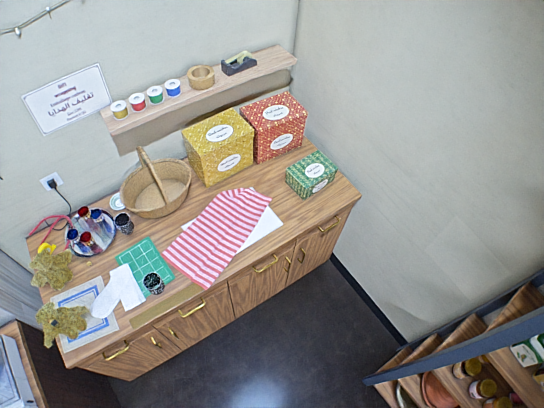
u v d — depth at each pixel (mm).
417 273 1624
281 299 2233
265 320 2145
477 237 1194
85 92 1129
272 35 1483
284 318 2161
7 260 1375
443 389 1365
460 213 1222
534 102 792
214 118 1534
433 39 976
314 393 1899
